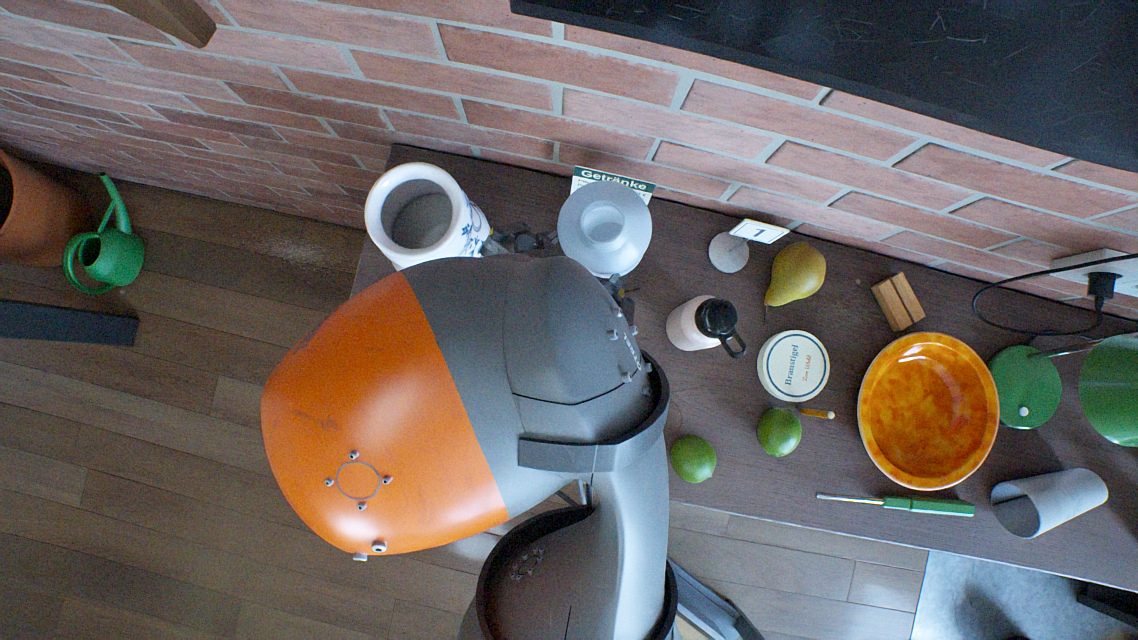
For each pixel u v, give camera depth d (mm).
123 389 1699
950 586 1687
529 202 896
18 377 1696
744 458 871
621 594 267
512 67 597
